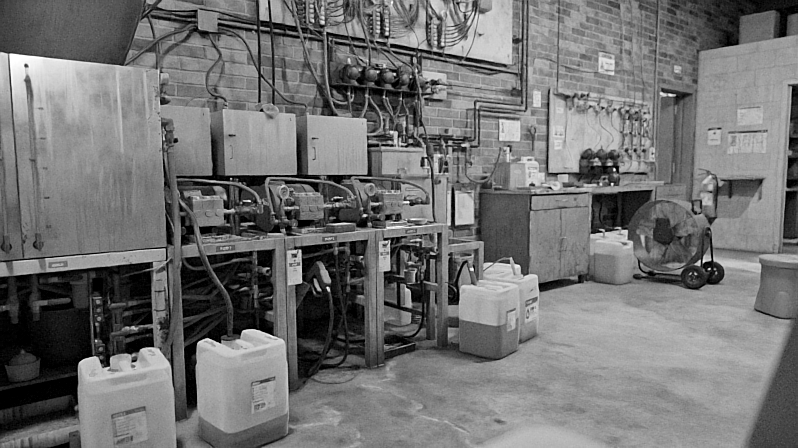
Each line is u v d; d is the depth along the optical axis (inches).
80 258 78.21
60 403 90.09
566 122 214.47
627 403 94.33
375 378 106.76
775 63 258.79
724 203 279.87
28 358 89.65
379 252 109.70
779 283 148.06
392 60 161.94
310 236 101.32
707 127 283.78
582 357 117.97
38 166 74.32
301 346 127.00
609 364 113.54
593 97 222.10
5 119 71.72
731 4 305.50
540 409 92.20
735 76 272.22
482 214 189.06
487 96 188.25
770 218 264.51
